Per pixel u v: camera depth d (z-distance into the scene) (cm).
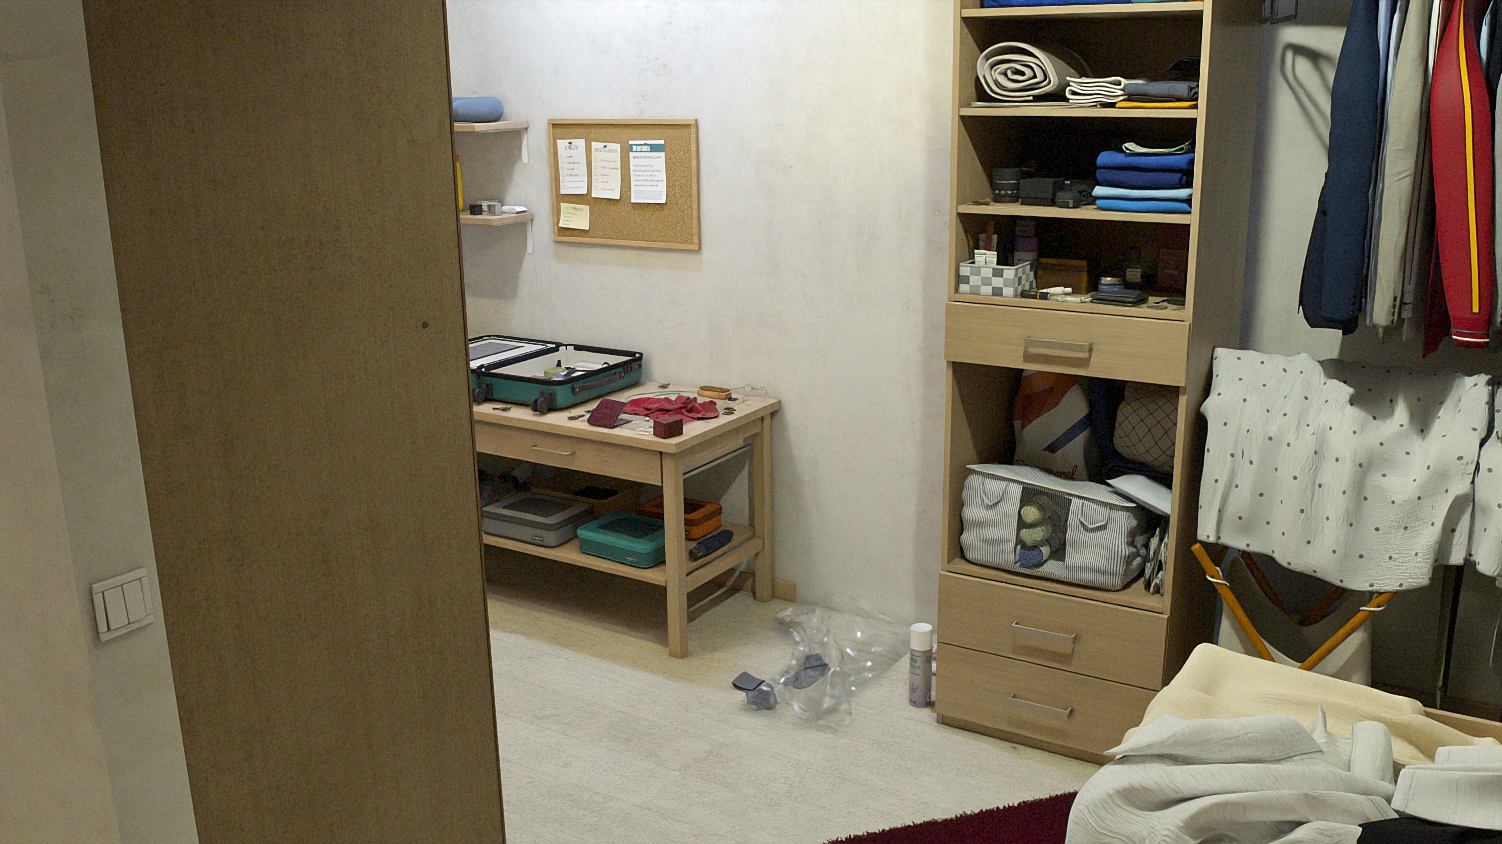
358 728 219.6
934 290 398.1
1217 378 318.4
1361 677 306.7
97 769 179.0
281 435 198.7
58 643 176.7
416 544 226.0
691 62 426.4
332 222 201.8
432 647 232.5
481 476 485.5
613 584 471.4
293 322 197.9
